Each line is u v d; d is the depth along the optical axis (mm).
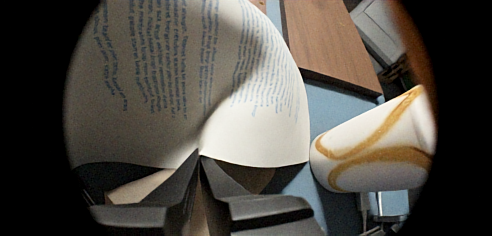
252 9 111
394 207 202
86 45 63
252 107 121
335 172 154
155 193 64
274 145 128
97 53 70
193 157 101
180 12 79
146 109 104
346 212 178
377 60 777
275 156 131
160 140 117
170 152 121
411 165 92
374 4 715
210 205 76
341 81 251
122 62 80
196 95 115
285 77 129
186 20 83
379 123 116
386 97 1762
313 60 245
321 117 226
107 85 83
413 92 99
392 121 106
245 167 139
